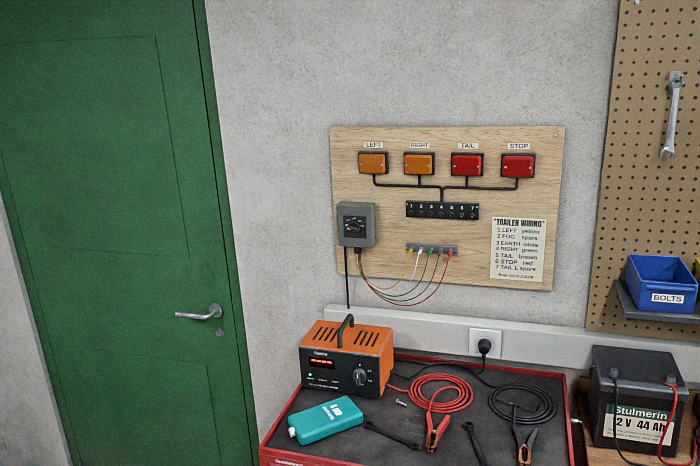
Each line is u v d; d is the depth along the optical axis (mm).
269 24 1436
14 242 1994
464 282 1497
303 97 1475
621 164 1279
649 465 1258
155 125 1656
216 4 1460
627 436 1288
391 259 1538
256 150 1567
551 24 1248
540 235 1393
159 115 1641
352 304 1644
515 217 1398
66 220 1883
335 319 1625
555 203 1358
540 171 1343
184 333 1901
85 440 2248
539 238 1397
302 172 1548
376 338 1458
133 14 1560
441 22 1313
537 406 1369
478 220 1429
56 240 1927
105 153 1744
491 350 1500
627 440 1292
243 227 1665
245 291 1742
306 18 1403
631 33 1188
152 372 2004
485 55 1309
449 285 1532
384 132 1424
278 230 1633
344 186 1506
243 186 1618
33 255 1987
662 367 1306
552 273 1418
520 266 1435
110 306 1960
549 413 1351
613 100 1240
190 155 1659
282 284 1693
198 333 1883
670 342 1372
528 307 1486
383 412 1385
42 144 1805
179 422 2050
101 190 1797
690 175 1245
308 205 1577
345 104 1448
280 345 1773
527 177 1346
